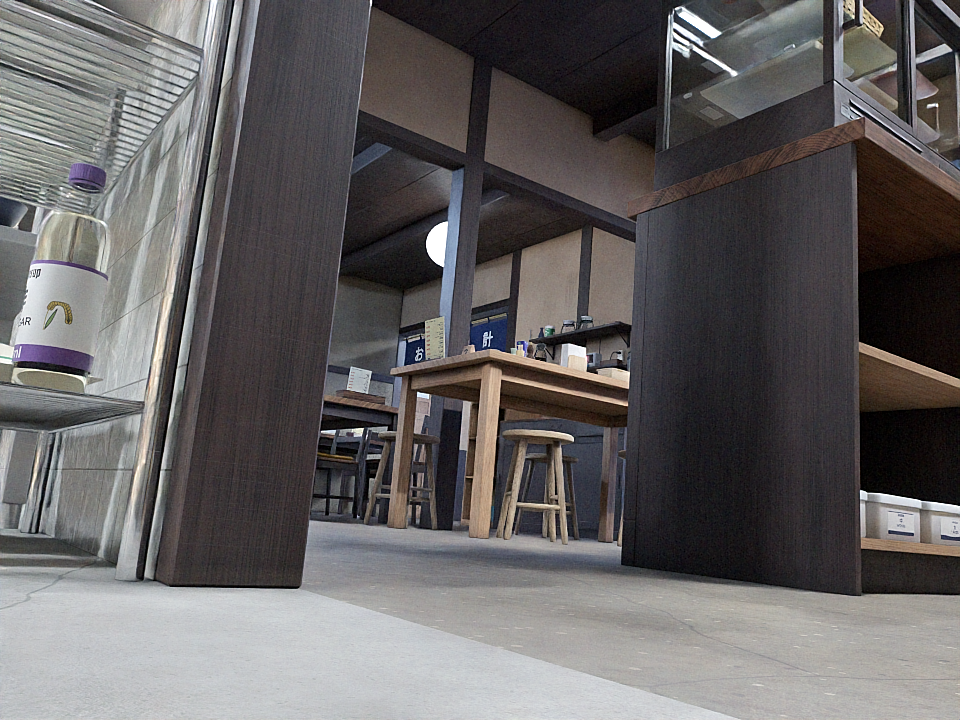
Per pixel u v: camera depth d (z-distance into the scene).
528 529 5.591
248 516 0.720
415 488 3.656
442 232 5.899
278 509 0.738
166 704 0.303
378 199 6.154
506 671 0.424
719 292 1.675
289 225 0.775
